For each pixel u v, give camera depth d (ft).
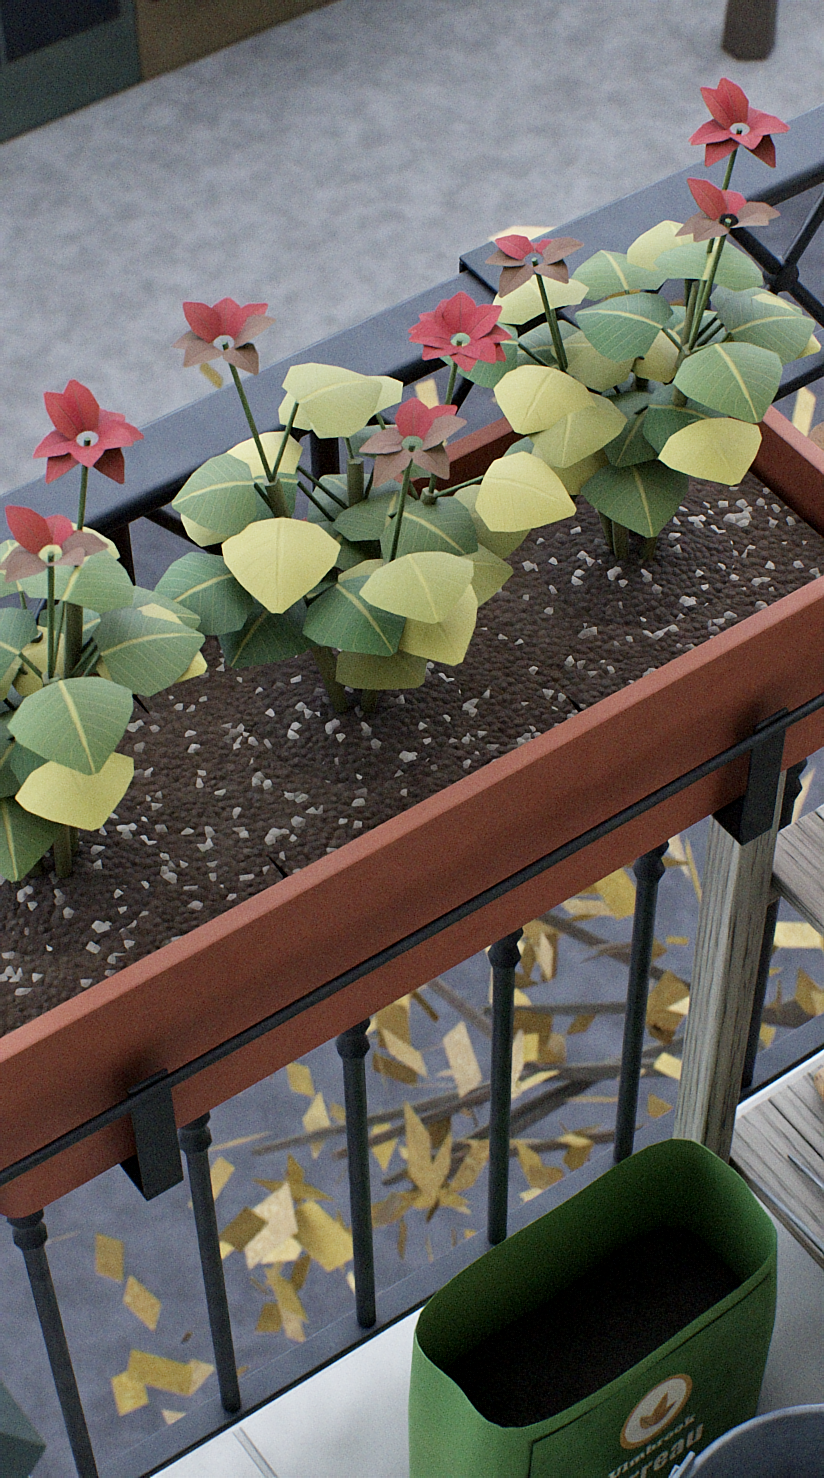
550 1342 6.344
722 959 5.950
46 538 3.322
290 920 3.890
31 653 3.719
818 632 4.269
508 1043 5.951
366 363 4.239
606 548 4.301
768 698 4.322
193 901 3.900
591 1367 6.303
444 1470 6.079
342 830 3.976
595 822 4.255
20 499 4.064
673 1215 6.479
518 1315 6.385
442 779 4.033
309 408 3.716
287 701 4.117
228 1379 6.203
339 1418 6.684
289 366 4.237
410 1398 6.097
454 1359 6.301
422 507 3.903
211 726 4.102
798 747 4.516
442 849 4.016
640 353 3.896
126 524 4.084
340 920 3.978
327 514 3.963
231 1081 4.122
